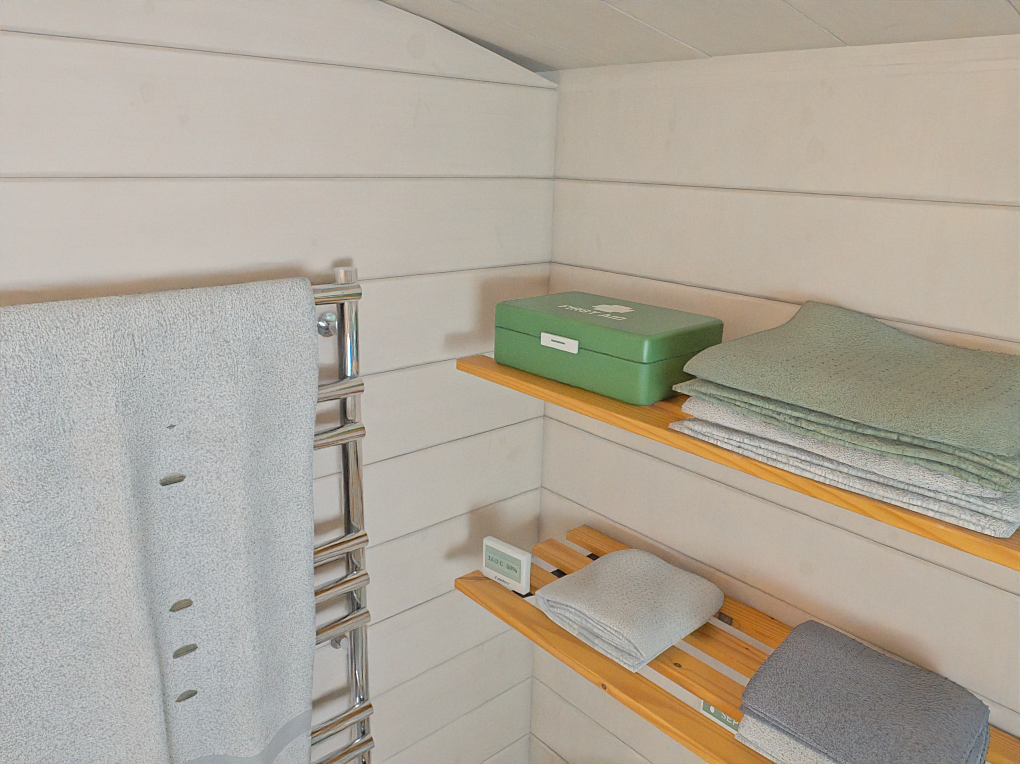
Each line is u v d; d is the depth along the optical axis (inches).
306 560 38.89
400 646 50.63
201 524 34.81
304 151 38.36
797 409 27.73
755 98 38.71
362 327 43.02
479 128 45.26
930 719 30.19
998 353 30.52
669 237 44.10
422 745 54.35
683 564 47.44
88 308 29.67
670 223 43.89
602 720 55.66
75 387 29.59
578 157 48.33
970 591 34.80
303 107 37.78
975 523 23.61
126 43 32.14
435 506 49.81
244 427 34.26
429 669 53.25
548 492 56.02
